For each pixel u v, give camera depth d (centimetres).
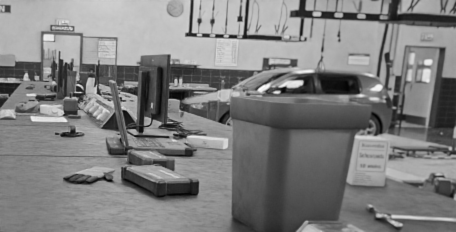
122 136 232.6
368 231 125.2
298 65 1476.1
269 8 1438.1
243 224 127.1
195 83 1452.4
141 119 285.8
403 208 148.4
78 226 120.6
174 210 137.3
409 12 530.3
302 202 115.5
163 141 243.1
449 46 1515.1
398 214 141.7
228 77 1459.5
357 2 1462.1
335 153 114.4
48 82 1064.5
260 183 118.3
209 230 121.3
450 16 531.5
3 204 137.0
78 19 1387.8
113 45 1408.6
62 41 1937.9
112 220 126.3
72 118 361.5
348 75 1079.0
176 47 1429.5
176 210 137.4
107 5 1389.5
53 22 1382.2
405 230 127.2
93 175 170.2
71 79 555.9
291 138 111.4
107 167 192.4
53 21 1381.8
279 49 1461.9
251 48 1452.7
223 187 166.6
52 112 370.8
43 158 205.8
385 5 1342.5
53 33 1382.2
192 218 130.6
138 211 135.1
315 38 1467.5
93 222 124.2
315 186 115.3
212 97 1070.6
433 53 1551.4
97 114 344.1
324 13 531.9
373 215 139.8
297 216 116.1
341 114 111.9
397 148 992.5
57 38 1934.0
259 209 119.3
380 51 1298.0
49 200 142.7
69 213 130.9
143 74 281.5
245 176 124.8
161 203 144.0
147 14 1405.1
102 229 119.1
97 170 178.1
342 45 1479.6
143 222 125.7
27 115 372.3
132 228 120.7
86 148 234.7
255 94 930.1
